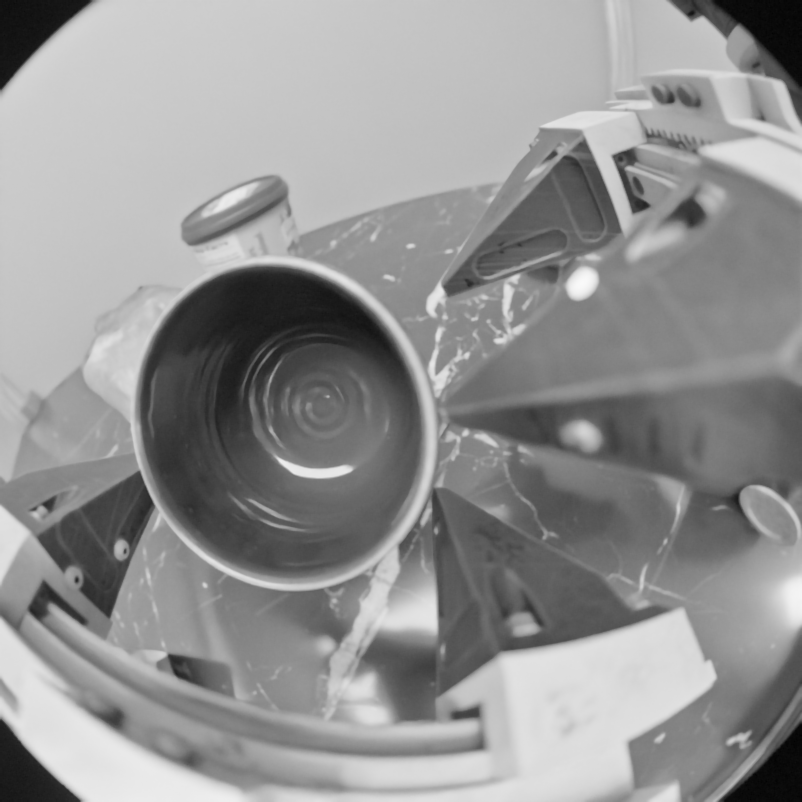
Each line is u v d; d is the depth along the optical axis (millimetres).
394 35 209
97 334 158
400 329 68
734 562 106
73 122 110
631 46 192
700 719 54
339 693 115
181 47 124
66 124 104
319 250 356
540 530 151
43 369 298
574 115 72
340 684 118
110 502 57
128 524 64
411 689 114
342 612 141
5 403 241
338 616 140
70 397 300
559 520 152
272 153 294
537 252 85
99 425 250
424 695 111
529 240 83
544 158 71
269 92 228
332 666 124
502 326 238
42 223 172
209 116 219
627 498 150
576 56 252
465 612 55
